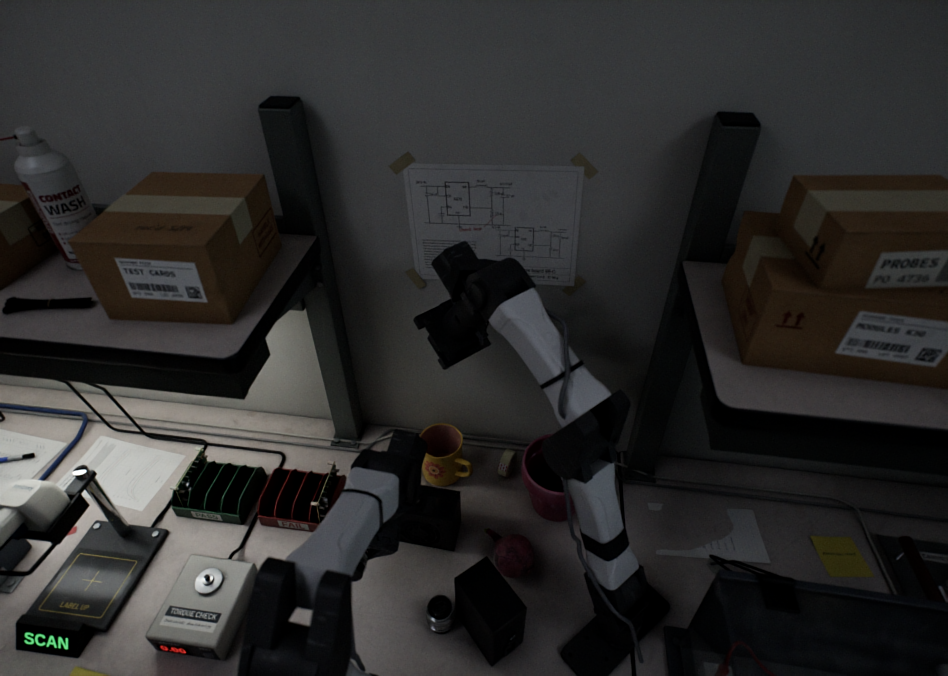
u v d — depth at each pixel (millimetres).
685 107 771
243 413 1321
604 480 791
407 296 1051
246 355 719
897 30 684
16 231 825
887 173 787
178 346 711
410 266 1007
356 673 688
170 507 1129
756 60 723
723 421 634
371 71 804
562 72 767
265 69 824
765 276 629
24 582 1018
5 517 818
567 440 735
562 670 892
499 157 856
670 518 1095
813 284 607
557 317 780
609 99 779
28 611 966
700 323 733
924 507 1109
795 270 628
